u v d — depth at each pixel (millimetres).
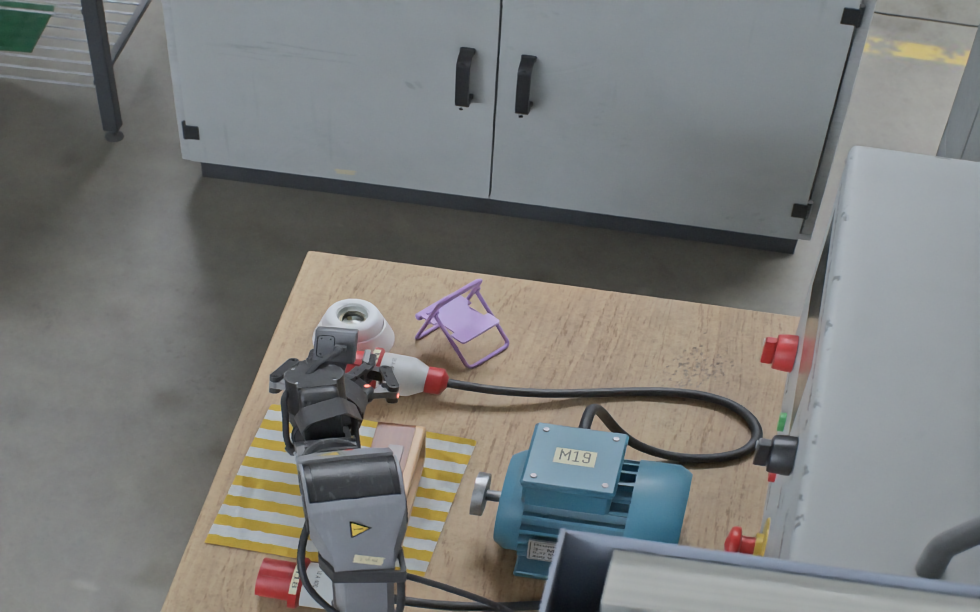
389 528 1687
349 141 3460
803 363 1772
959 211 1702
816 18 3010
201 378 3353
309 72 3322
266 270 3538
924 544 1446
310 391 1971
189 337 3419
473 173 3477
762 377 2311
